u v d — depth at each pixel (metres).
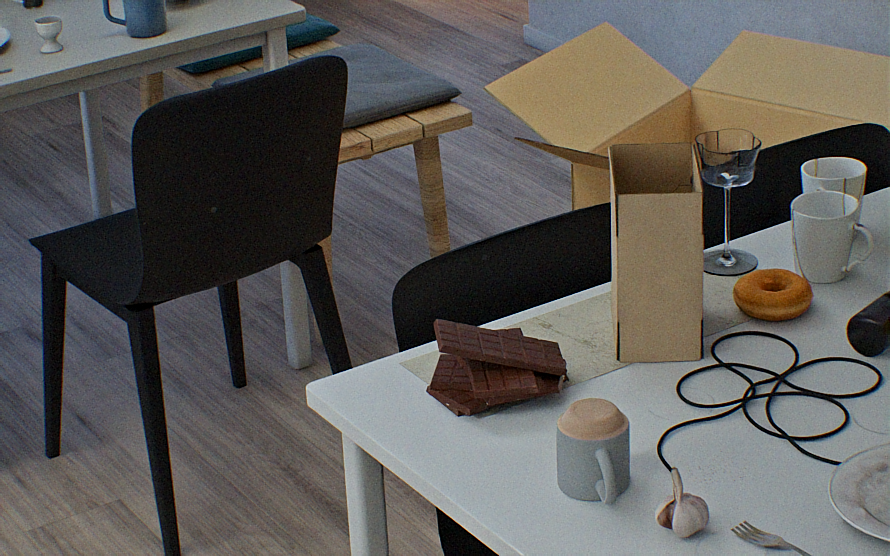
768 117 4.133
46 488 3.793
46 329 3.766
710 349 2.558
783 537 2.165
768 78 4.190
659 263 2.478
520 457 2.342
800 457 2.312
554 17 5.785
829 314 2.629
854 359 2.506
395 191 4.989
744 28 5.082
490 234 4.737
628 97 4.113
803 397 2.436
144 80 4.741
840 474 2.238
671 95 4.176
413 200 4.934
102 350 4.294
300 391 4.096
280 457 3.864
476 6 6.259
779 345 2.559
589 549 2.163
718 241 2.927
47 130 5.475
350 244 4.721
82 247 3.669
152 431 3.501
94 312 4.459
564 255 2.786
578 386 2.487
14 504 3.746
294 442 3.913
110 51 3.697
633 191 2.608
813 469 2.287
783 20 4.947
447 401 2.442
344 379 2.530
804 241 2.686
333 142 3.499
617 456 2.233
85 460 3.882
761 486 2.260
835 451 2.320
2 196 5.076
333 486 3.761
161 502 3.531
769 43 4.296
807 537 2.162
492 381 2.422
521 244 2.746
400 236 4.749
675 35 5.331
